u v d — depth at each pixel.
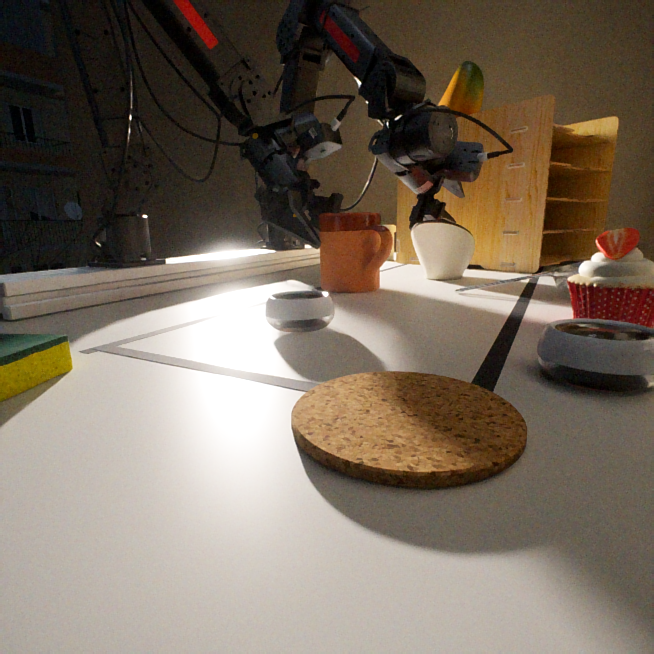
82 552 0.115
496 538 0.117
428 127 0.523
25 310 0.427
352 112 1.645
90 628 0.093
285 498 0.136
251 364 0.270
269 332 0.351
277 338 0.332
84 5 0.474
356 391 0.206
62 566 0.111
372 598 0.099
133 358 0.289
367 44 0.589
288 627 0.092
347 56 0.620
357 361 0.271
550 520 0.123
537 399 0.207
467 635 0.089
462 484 0.141
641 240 1.296
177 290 0.601
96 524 0.126
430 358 0.274
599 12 1.227
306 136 0.551
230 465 0.156
